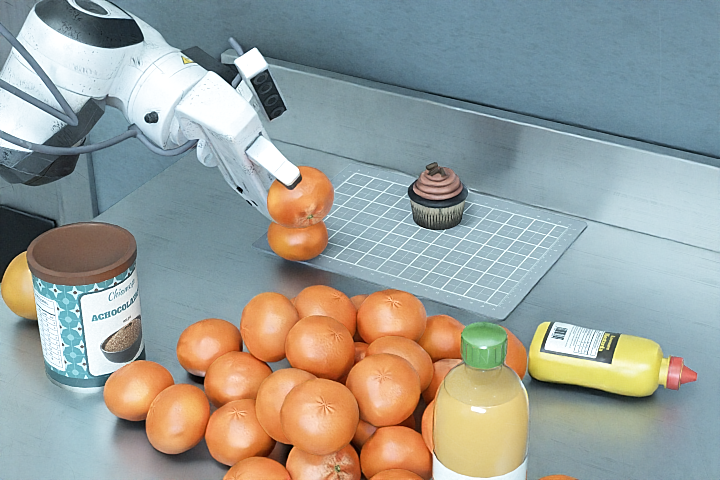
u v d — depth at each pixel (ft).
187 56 4.693
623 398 4.492
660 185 5.204
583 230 5.351
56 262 4.413
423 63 5.635
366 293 5.016
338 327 4.303
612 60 5.227
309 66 5.917
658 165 5.173
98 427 4.404
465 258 5.184
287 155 5.895
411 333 4.414
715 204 5.129
